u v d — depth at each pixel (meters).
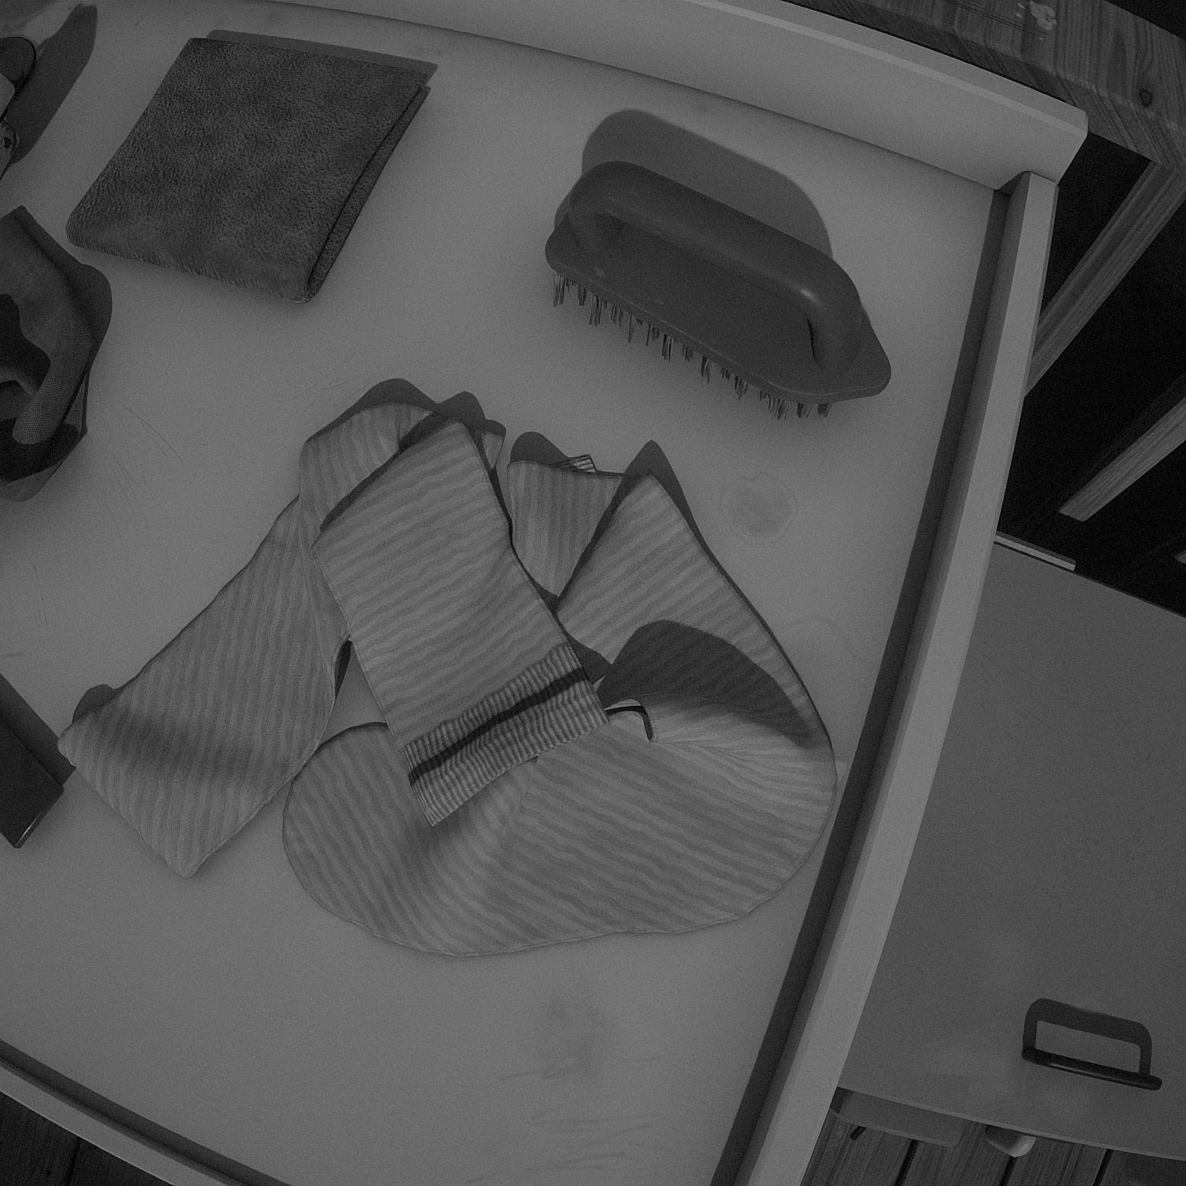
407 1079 0.412
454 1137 0.406
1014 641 0.875
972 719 0.858
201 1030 0.414
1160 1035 0.793
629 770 0.440
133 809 0.423
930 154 0.515
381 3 0.530
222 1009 0.416
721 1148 0.407
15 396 0.468
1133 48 0.475
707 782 0.440
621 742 0.443
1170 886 0.825
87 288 0.498
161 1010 0.415
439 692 0.448
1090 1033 0.794
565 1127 0.408
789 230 0.511
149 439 0.478
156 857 0.431
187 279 0.499
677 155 0.521
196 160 0.489
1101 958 0.810
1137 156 0.559
